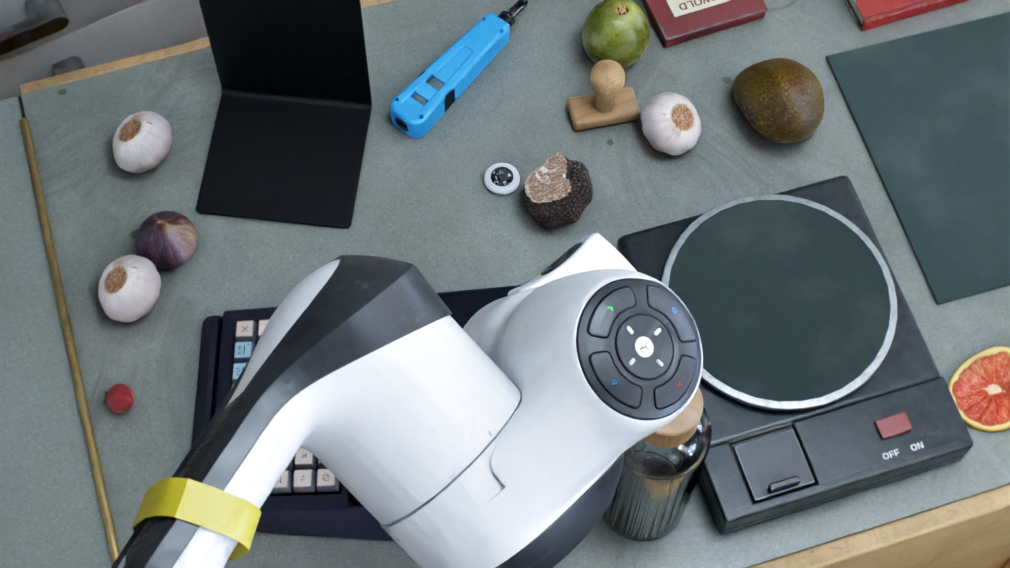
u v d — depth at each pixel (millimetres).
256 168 1452
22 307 1391
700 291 1352
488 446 766
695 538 1311
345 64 1426
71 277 1404
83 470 1326
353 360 748
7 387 1358
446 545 770
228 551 715
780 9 1544
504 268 1416
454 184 1452
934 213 1444
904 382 1331
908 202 1448
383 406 753
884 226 1442
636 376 758
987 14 1547
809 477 1293
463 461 760
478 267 1416
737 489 1288
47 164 1454
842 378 1319
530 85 1501
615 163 1465
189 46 1513
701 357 783
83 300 1395
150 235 1380
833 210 1402
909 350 1344
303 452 1288
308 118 1476
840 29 1536
